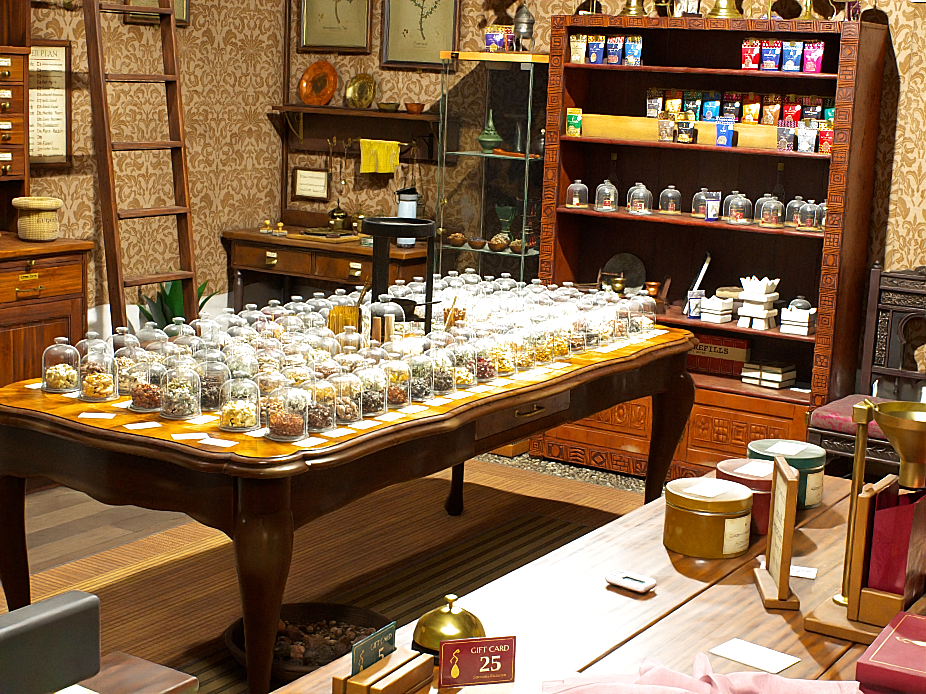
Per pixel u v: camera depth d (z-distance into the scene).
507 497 5.605
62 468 3.414
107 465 3.312
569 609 1.867
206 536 5.001
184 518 5.203
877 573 1.810
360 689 1.544
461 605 1.865
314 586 4.571
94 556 4.755
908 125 5.513
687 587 1.965
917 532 1.808
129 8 5.393
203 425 3.334
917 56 5.458
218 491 3.156
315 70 6.937
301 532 5.087
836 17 5.622
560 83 5.908
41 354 5.302
